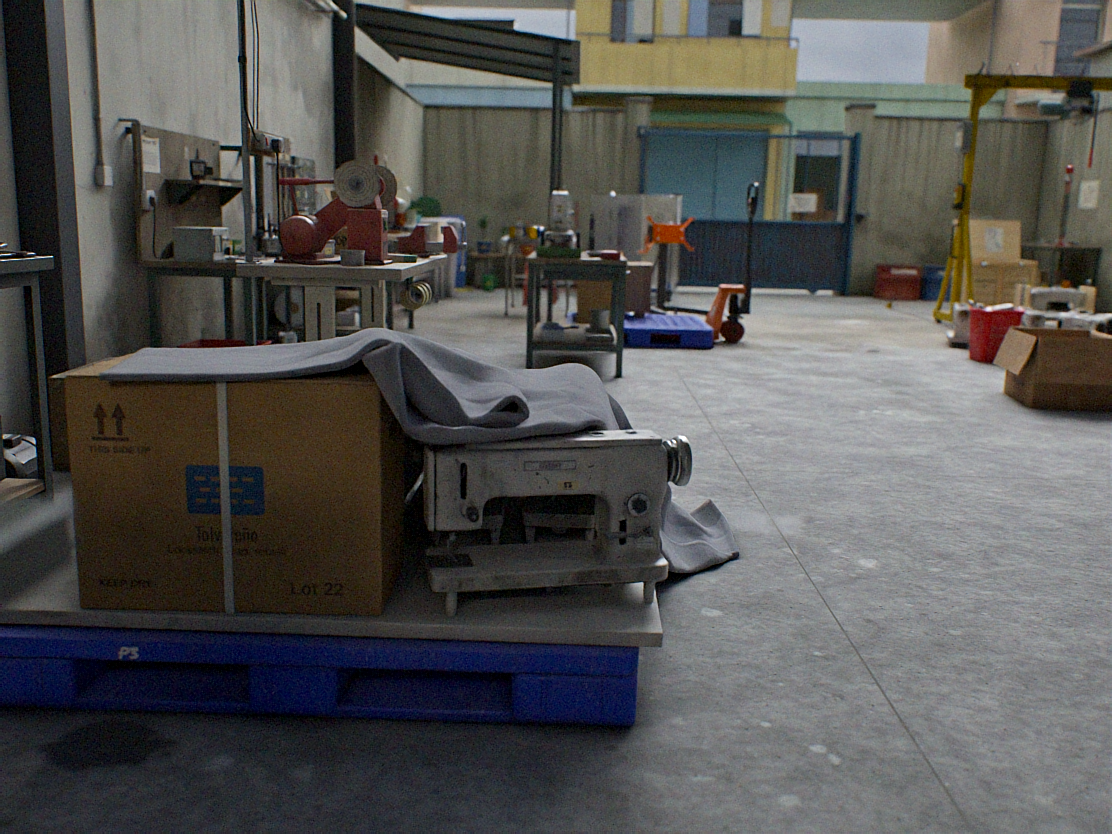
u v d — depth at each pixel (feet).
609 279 20.021
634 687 6.249
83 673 6.446
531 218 44.637
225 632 6.417
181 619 6.381
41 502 1.840
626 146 43.920
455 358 7.086
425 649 6.215
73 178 12.604
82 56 13.752
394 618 6.413
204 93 18.245
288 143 20.136
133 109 15.367
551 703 6.264
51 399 11.887
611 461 6.597
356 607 6.423
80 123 13.749
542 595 6.868
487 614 6.516
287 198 20.175
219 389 6.143
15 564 1.677
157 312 15.420
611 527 6.711
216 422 6.193
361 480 6.264
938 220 44.336
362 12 29.228
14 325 12.270
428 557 6.720
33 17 11.830
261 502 6.285
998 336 23.659
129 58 15.181
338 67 27.609
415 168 42.026
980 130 43.590
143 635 6.301
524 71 35.793
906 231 44.450
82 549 6.351
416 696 6.490
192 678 6.658
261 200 18.594
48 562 1.784
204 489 6.271
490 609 6.600
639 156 43.990
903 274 42.841
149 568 6.372
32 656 6.258
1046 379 17.685
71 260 12.613
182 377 6.053
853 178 43.597
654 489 6.685
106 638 6.248
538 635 6.325
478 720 6.323
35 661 6.279
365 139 32.060
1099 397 17.785
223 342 16.678
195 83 17.806
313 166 22.334
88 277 14.099
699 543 9.435
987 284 36.091
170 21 16.651
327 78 27.046
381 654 6.212
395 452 6.829
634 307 27.305
